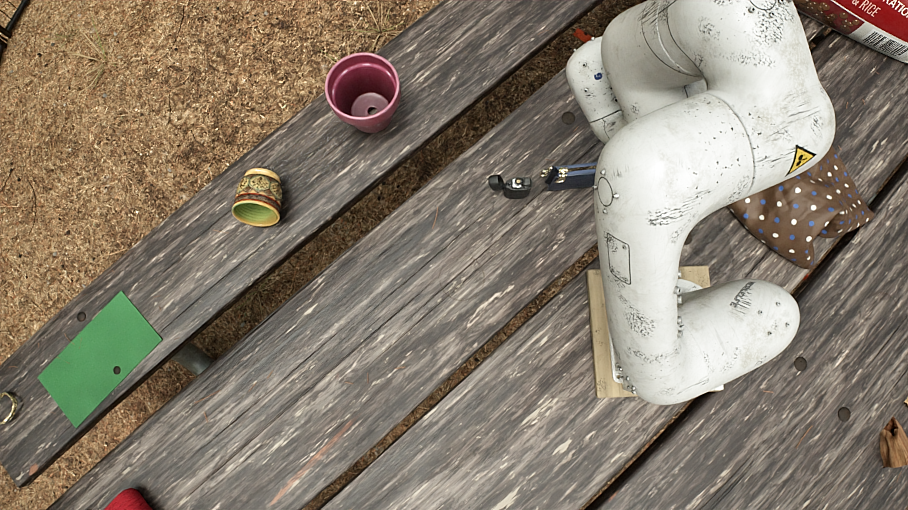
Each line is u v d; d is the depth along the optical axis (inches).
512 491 27.26
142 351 40.31
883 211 30.54
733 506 27.17
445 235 29.87
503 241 29.86
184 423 27.66
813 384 28.47
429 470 27.42
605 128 22.27
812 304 29.36
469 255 29.66
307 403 27.97
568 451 27.67
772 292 18.11
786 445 27.82
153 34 65.03
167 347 40.50
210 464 27.27
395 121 44.39
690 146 12.89
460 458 27.56
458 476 27.39
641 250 13.98
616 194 13.69
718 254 29.88
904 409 40.14
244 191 39.25
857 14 30.19
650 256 13.95
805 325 29.11
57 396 39.46
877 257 29.96
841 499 38.75
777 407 28.21
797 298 29.60
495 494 27.22
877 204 30.87
